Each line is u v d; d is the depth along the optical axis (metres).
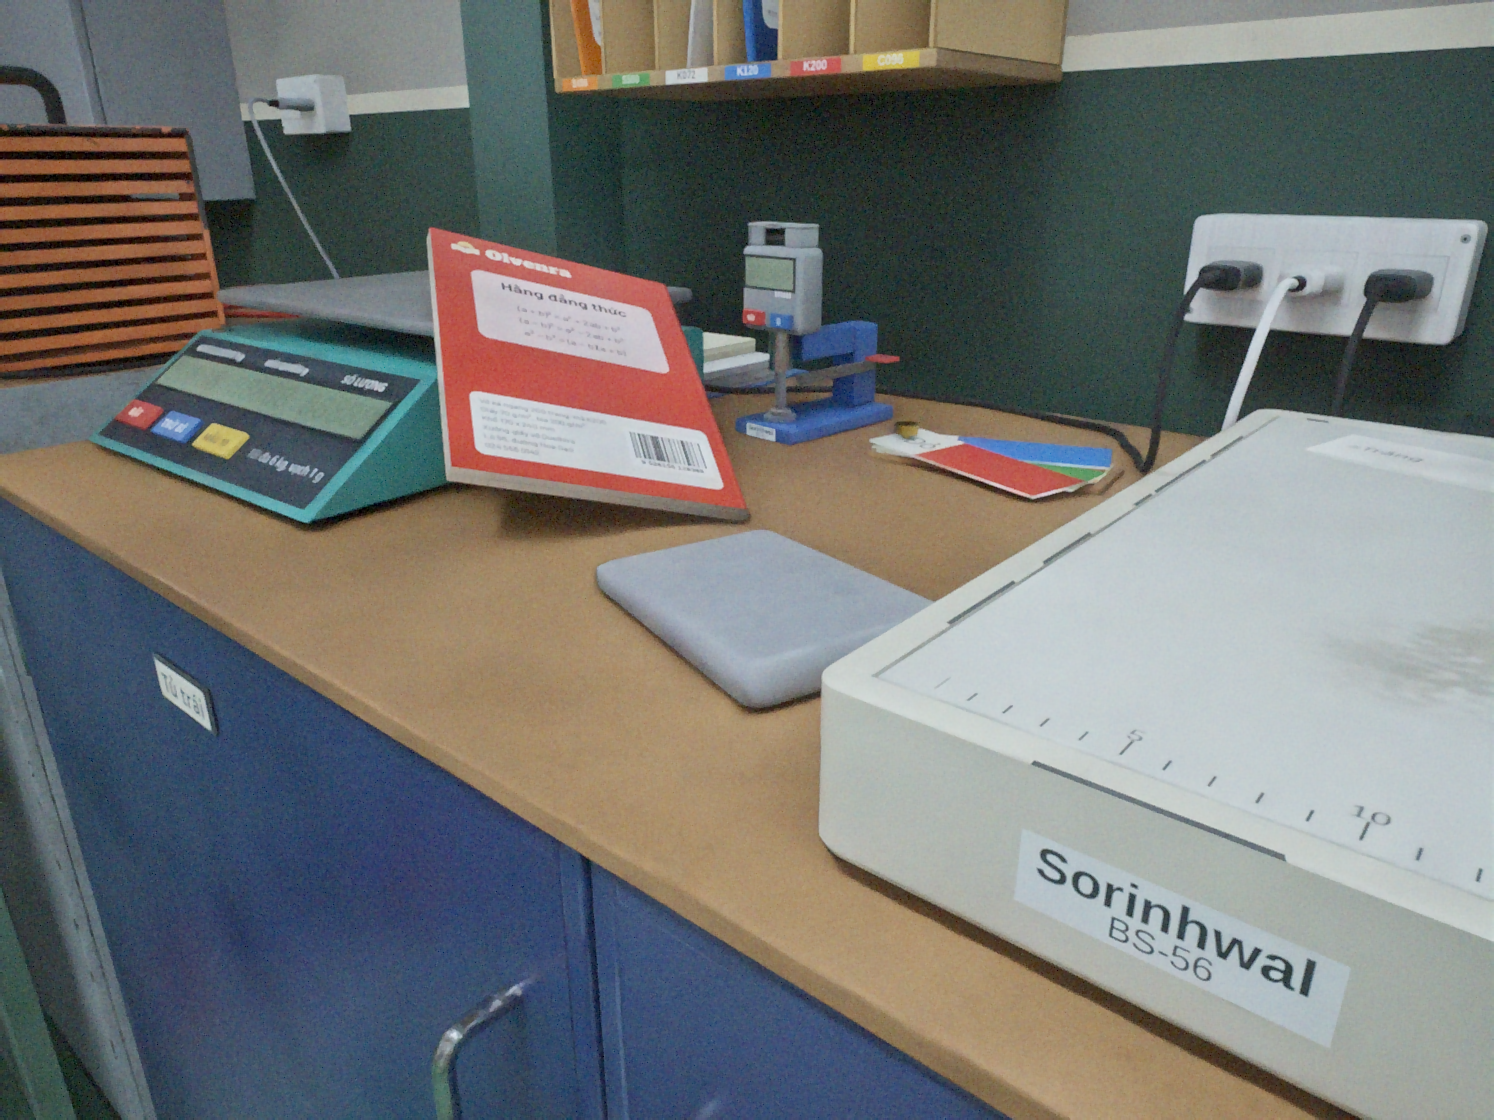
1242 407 0.773
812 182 0.967
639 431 0.599
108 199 1.095
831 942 0.273
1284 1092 0.229
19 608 0.747
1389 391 0.708
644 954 0.324
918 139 0.885
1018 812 0.245
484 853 0.377
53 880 1.010
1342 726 0.253
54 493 0.649
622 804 0.332
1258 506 0.413
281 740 0.479
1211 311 0.732
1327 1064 0.211
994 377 0.900
